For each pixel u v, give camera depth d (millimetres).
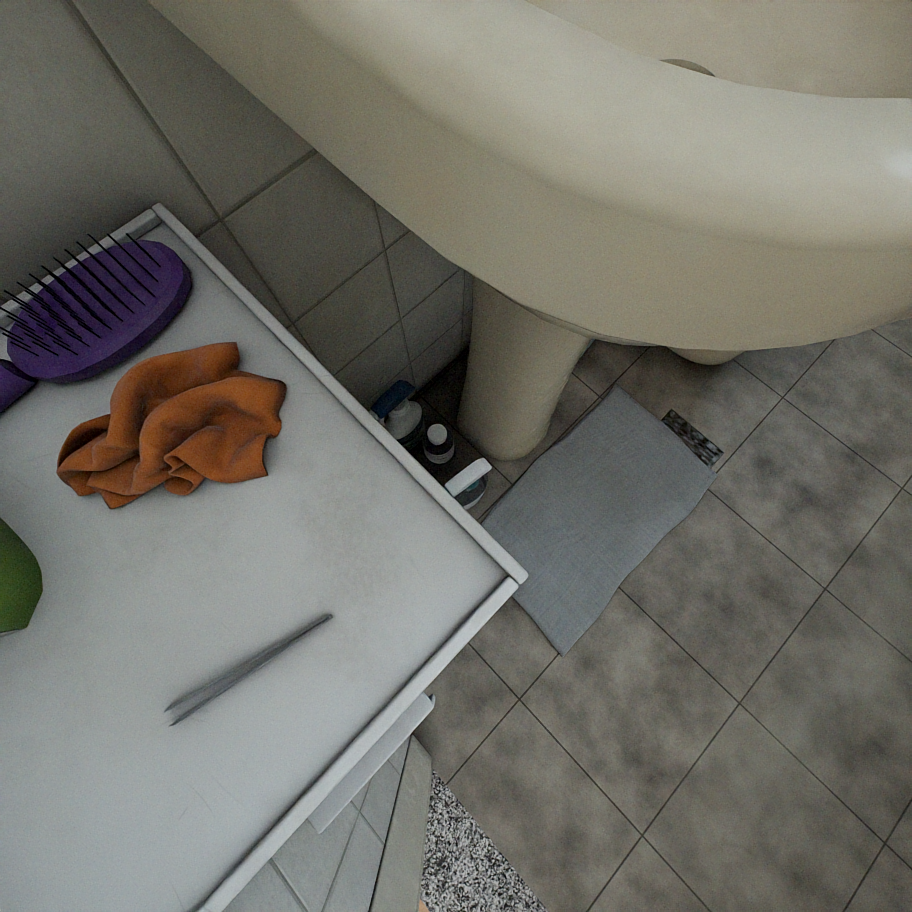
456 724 757
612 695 769
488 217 103
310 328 503
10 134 219
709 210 80
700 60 265
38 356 238
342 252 451
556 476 873
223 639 214
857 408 916
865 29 264
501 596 211
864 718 759
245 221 345
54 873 189
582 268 102
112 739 203
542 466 878
